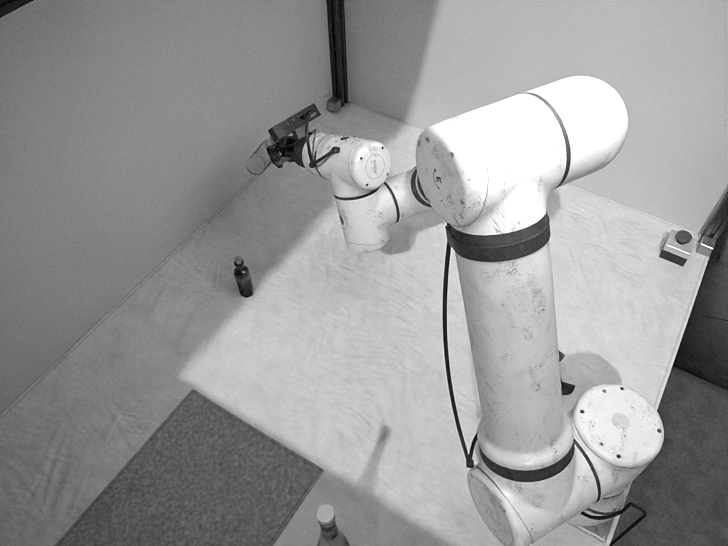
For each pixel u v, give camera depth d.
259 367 1.458
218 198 1.768
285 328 1.528
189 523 1.226
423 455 1.320
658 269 1.646
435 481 1.284
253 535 1.211
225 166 1.733
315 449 1.329
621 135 0.774
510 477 0.959
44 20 1.085
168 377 1.441
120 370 1.452
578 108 0.745
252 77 1.671
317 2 1.785
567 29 1.526
